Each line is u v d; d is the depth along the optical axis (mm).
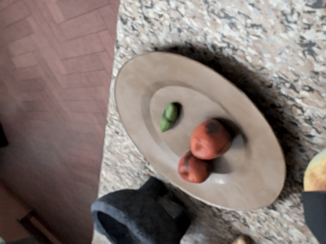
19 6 2377
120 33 426
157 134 509
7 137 5079
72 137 3360
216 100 376
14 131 4605
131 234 689
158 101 454
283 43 294
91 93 2520
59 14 2124
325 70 286
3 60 3214
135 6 379
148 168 621
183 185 532
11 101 3855
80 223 5665
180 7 340
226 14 312
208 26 333
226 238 598
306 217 93
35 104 3424
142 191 600
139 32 402
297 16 272
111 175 765
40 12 2251
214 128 382
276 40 297
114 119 584
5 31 2781
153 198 603
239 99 340
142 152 547
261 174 399
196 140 387
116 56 464
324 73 288
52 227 7889
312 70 293
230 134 391
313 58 286
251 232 530
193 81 374
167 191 631
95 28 1977
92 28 1996
